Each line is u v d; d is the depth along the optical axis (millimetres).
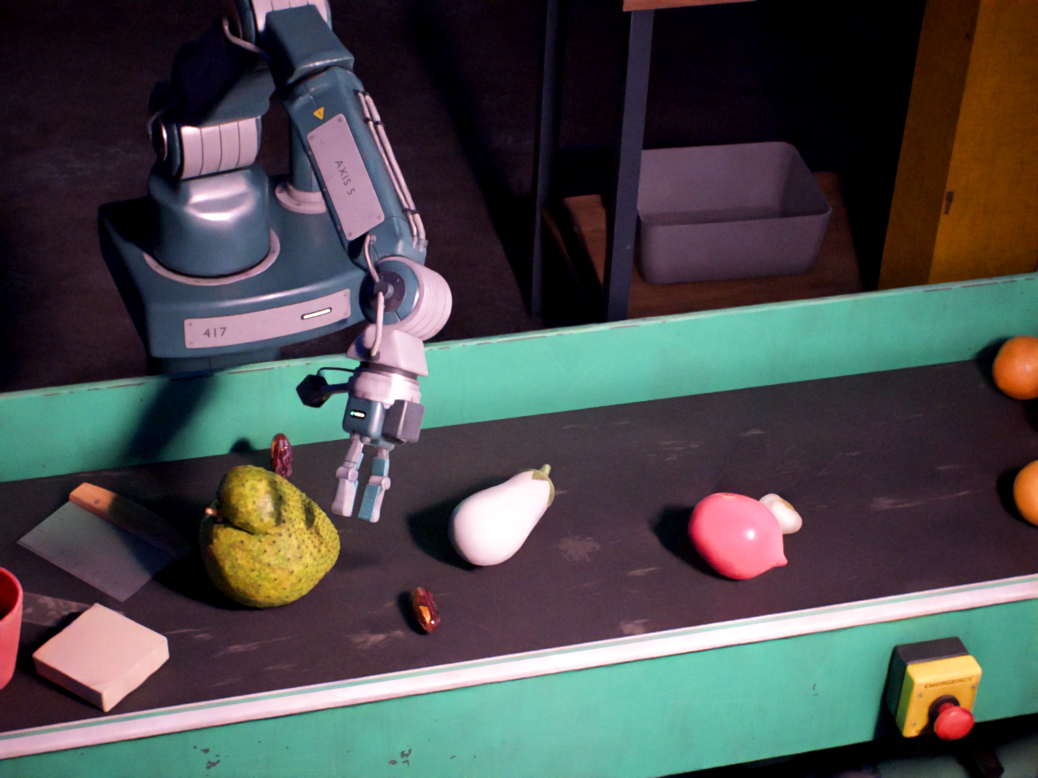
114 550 2156
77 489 2217
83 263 4054
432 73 4740
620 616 2114
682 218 3810
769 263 3647
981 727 2581
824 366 2469
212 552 2041
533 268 3918
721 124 4602
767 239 3609
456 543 2129
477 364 2335
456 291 4027
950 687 2102
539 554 2186
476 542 2113
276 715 1946
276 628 2080
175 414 2269
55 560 2146
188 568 2147
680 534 2222
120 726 1916
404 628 2087
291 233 2598
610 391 2408
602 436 2354
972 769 2590
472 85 4702
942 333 2486
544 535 2211
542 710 2052
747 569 2127
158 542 2156
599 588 2147
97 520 2191
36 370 3767
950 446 2365
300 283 2509
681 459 2326
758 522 2118
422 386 2333
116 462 2287
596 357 2373
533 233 3883
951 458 2347
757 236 3601
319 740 1997
